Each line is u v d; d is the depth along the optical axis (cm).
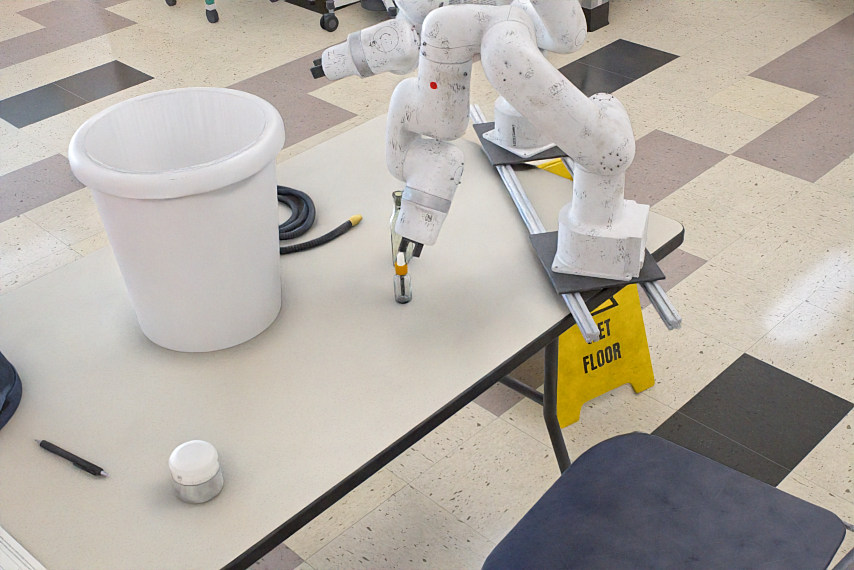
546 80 145.4
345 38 467.0
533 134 205.5
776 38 446.0
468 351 161.1
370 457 143.1
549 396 209.5
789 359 272.4
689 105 396.9
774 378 266.6
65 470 143.6
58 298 177.6
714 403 259.8
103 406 154.2
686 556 164.9
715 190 344.5
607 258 169.0
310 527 232.3
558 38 187.9
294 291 176.3
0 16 509.5
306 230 191.0
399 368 158.4
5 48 474.9
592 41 452.0
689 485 176.7
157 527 134.3
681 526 169.8
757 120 384.3
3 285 316.7
